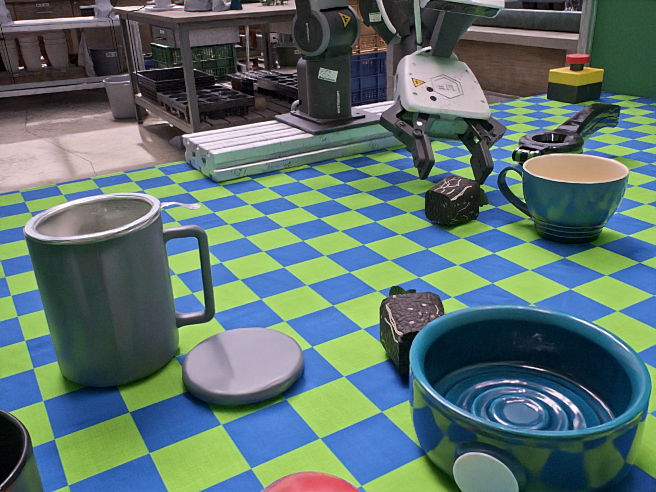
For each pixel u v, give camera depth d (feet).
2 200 2.629
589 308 1.652
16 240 2.228
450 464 1.083
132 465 1.194
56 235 1.460
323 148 2.976
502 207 2.337
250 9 11.617
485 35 5.179
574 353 1.289
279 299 1.759
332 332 1.591
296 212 2.374
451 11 2.356
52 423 1.315
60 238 1.256
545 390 1.283
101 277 1.292
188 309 1.728
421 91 2.381
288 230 2.216
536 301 1.695
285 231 2.209
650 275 1.806
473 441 1.027
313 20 2.839
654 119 3.438
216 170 2.721
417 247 2.042
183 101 11.668
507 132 3.324
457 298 1.726
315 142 2.916
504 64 5.295
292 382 1.369
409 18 2.623
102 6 16.940
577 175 2.151
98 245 1.266
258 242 2.130
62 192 2.697
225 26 10.906
